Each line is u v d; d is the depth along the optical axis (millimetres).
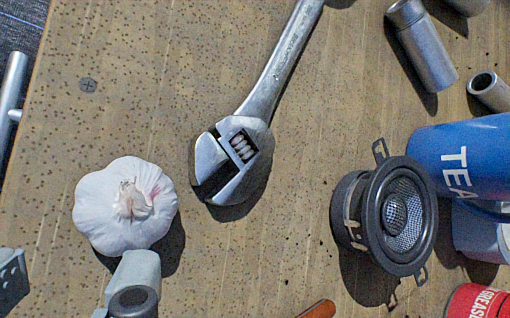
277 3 256
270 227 240
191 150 201
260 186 237
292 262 249
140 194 144
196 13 218
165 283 196
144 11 199
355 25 305
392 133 327
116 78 188
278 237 243
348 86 295
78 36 178
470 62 427
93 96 181
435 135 315
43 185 165
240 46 235
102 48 185
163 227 161
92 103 180
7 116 244
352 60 300
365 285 292
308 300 255
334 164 280
